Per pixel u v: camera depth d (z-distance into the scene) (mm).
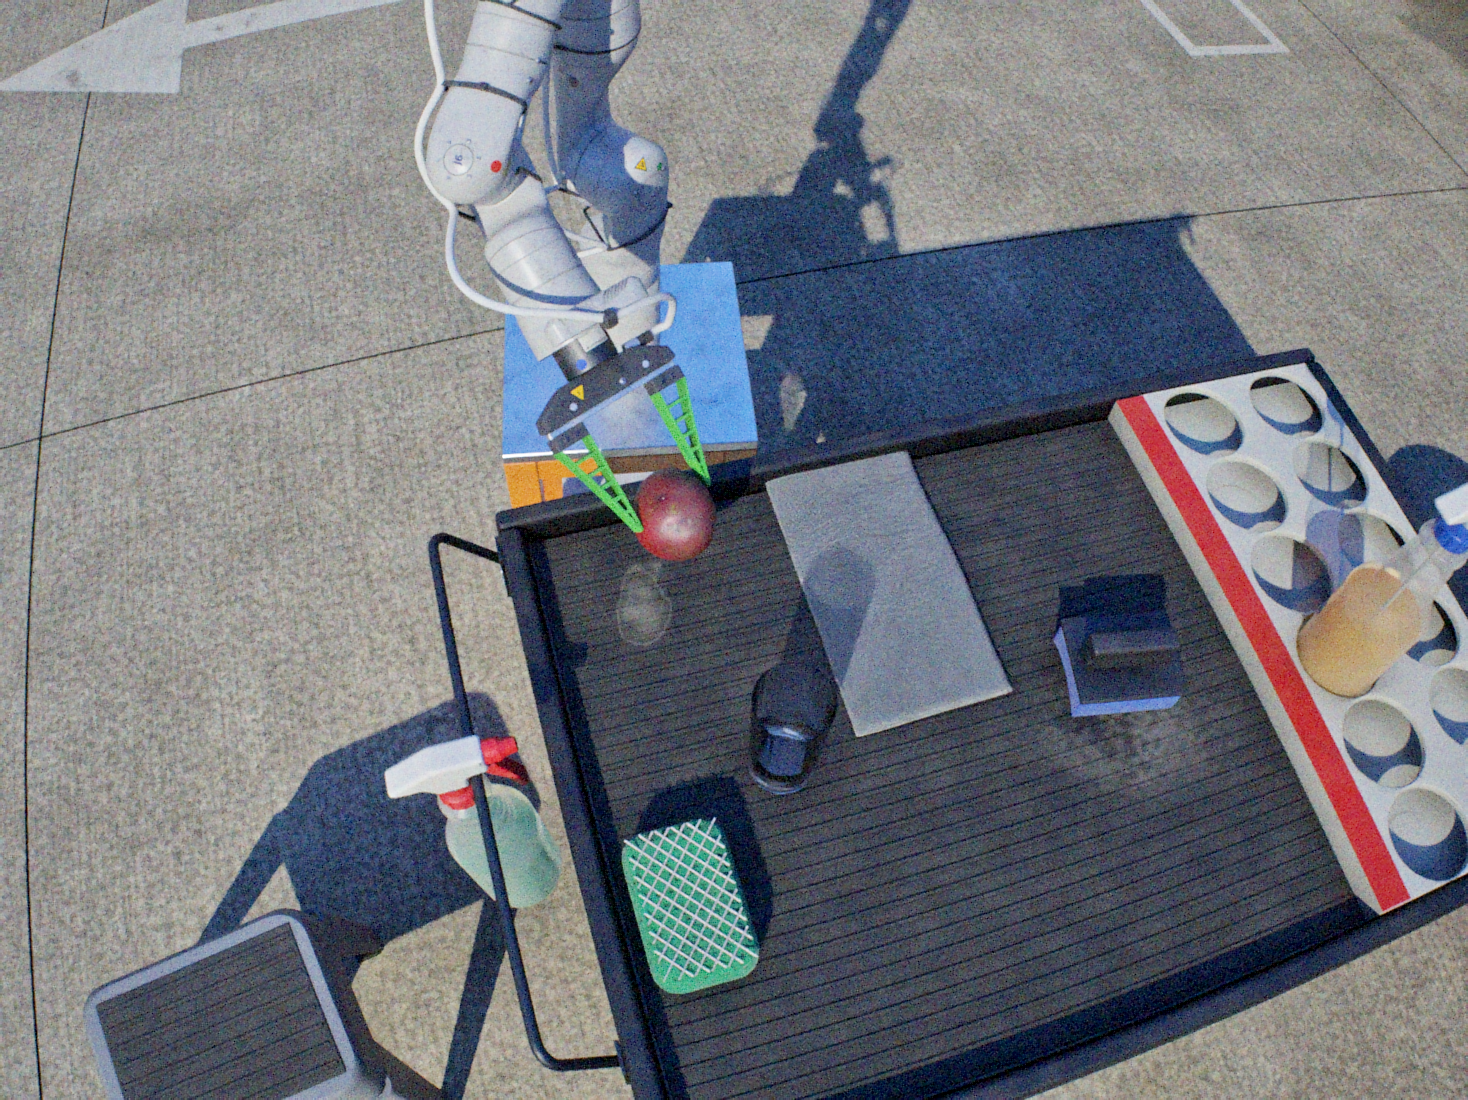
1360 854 895
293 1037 1235
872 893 900
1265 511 1121
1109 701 957
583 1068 789
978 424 1127
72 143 2587
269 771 1746
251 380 2169
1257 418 1148
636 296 886
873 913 891
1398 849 928
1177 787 954
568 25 974
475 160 857
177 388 2155
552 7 850
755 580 1049
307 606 1907
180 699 1803
